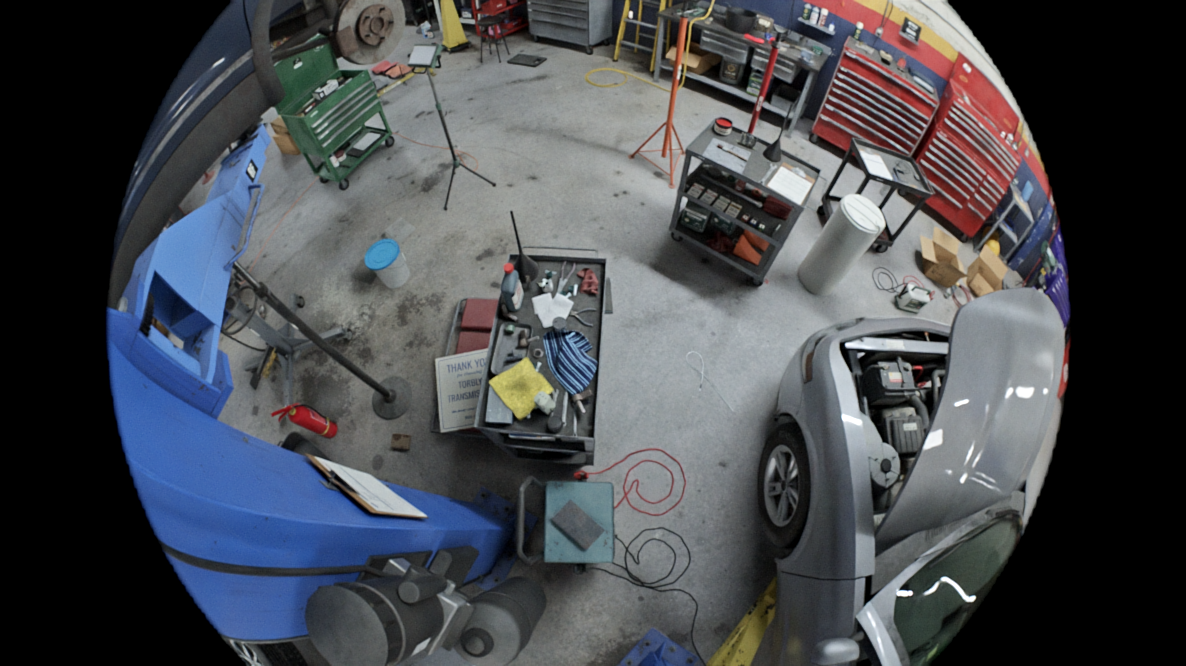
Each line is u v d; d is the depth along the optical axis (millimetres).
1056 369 842
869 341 1744
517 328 1664
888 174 2287
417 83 4354
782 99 3475
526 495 2107
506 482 2142
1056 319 842
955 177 2625
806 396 1649
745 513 2025
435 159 3497
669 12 3384
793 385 1838
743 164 2161
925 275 2820
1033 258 2535
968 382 905
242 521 325
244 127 707
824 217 3107
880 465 1317
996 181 2220
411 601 532
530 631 822
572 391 1521
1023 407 880
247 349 2543
